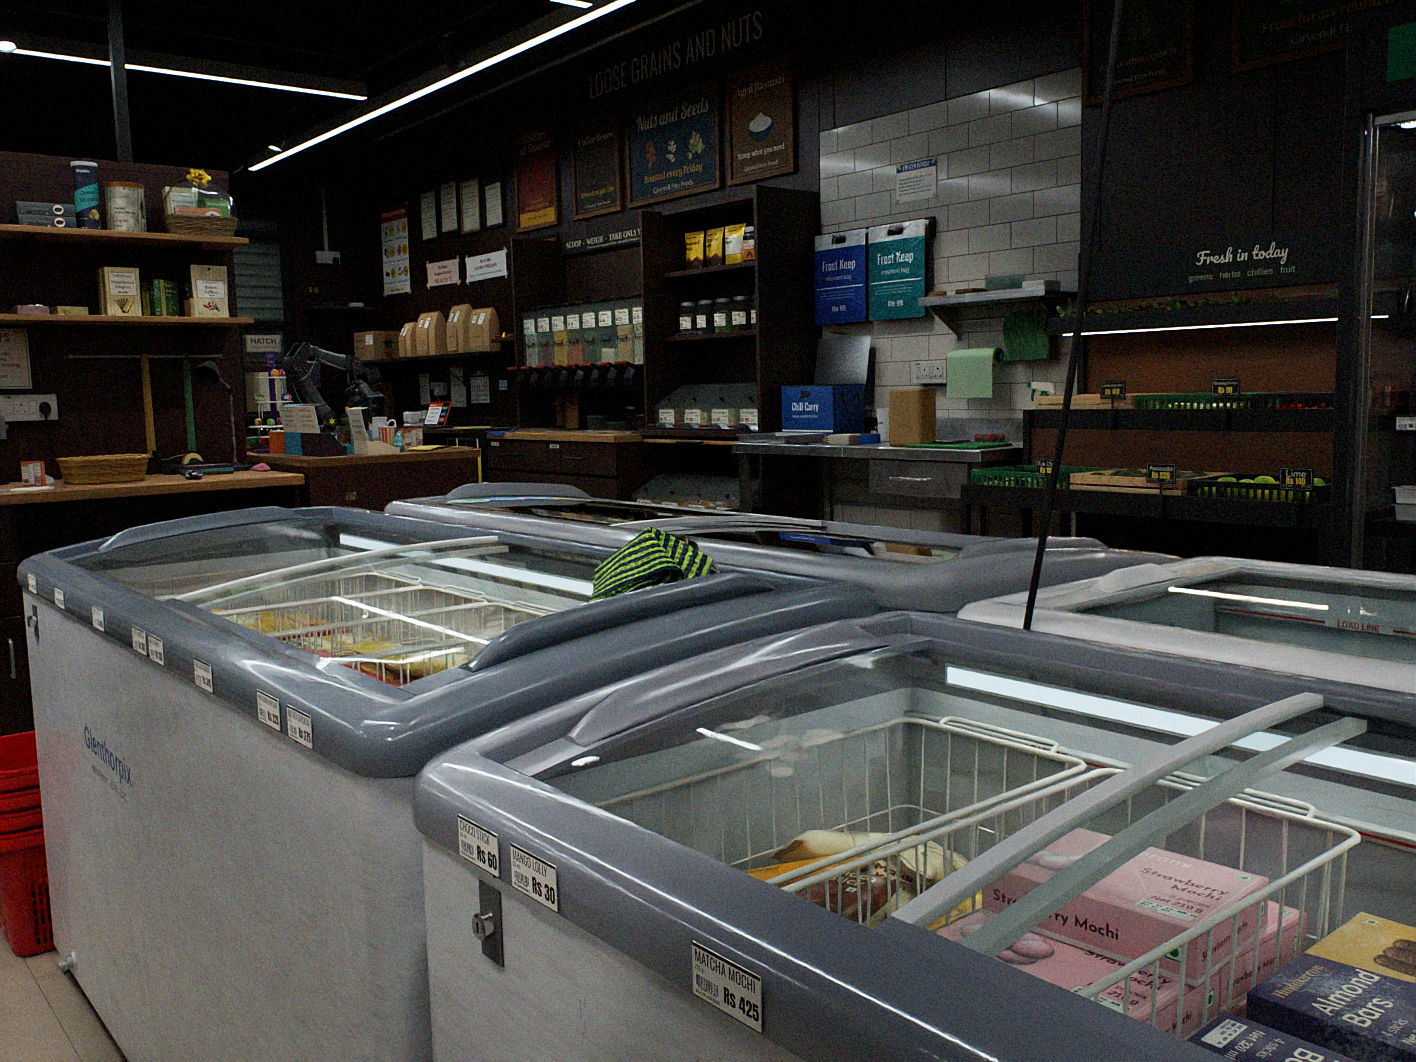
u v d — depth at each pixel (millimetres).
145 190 4319
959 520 4856
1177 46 3965
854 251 5083
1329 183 3647
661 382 5857
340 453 4299
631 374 5832
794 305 5262
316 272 8719
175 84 8033
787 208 5196
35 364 4139
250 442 5085
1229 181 3883
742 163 5648
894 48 4899
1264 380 3820
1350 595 1587
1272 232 3754
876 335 5112
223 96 8230
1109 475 3693
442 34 5292
